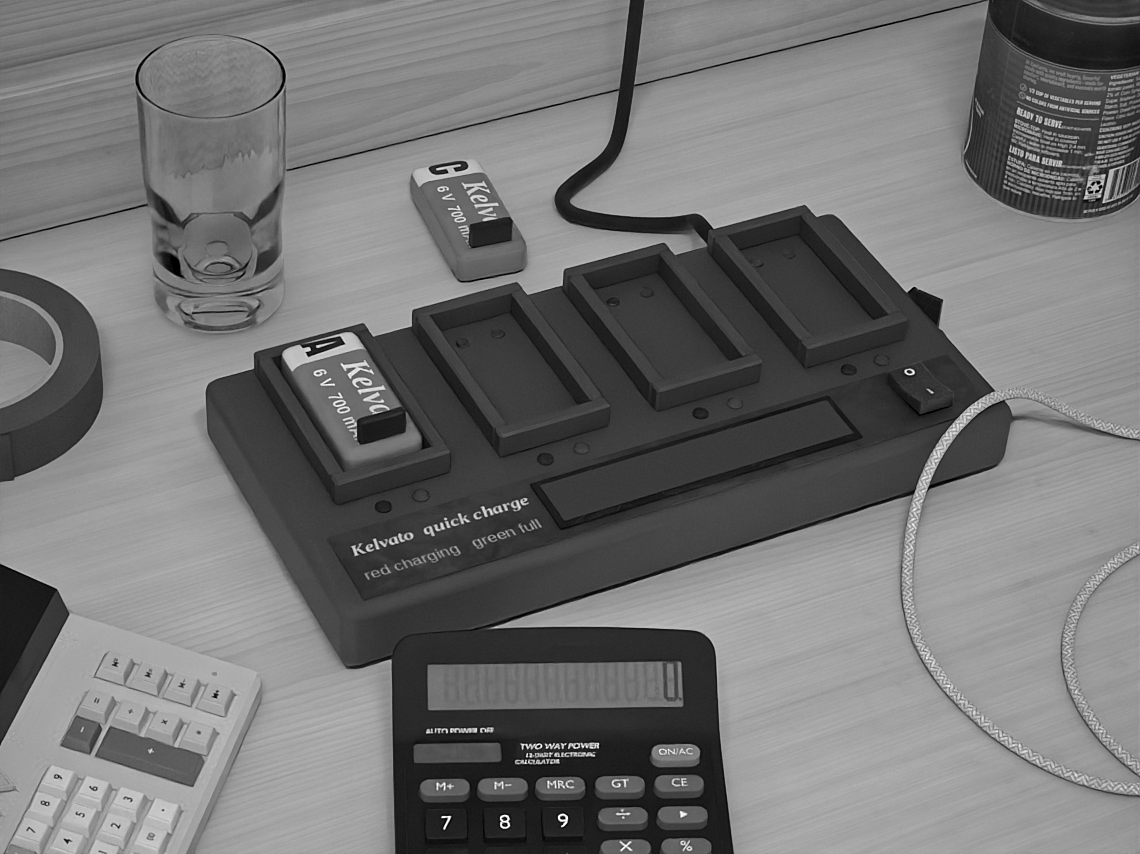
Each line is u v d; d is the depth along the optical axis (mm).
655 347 1177
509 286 1183
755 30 1392
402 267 1265
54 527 1128
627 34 1313
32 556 1115
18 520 1130
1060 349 1245
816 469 1127
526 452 1123
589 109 1365
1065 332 1254
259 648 1083
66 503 1139
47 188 1255
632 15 1302
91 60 1235
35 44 1232
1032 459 1189
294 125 1297
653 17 1356
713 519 1113
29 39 1229
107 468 1156
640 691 1042
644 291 1203
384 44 1292
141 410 1183
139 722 1025
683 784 1016
